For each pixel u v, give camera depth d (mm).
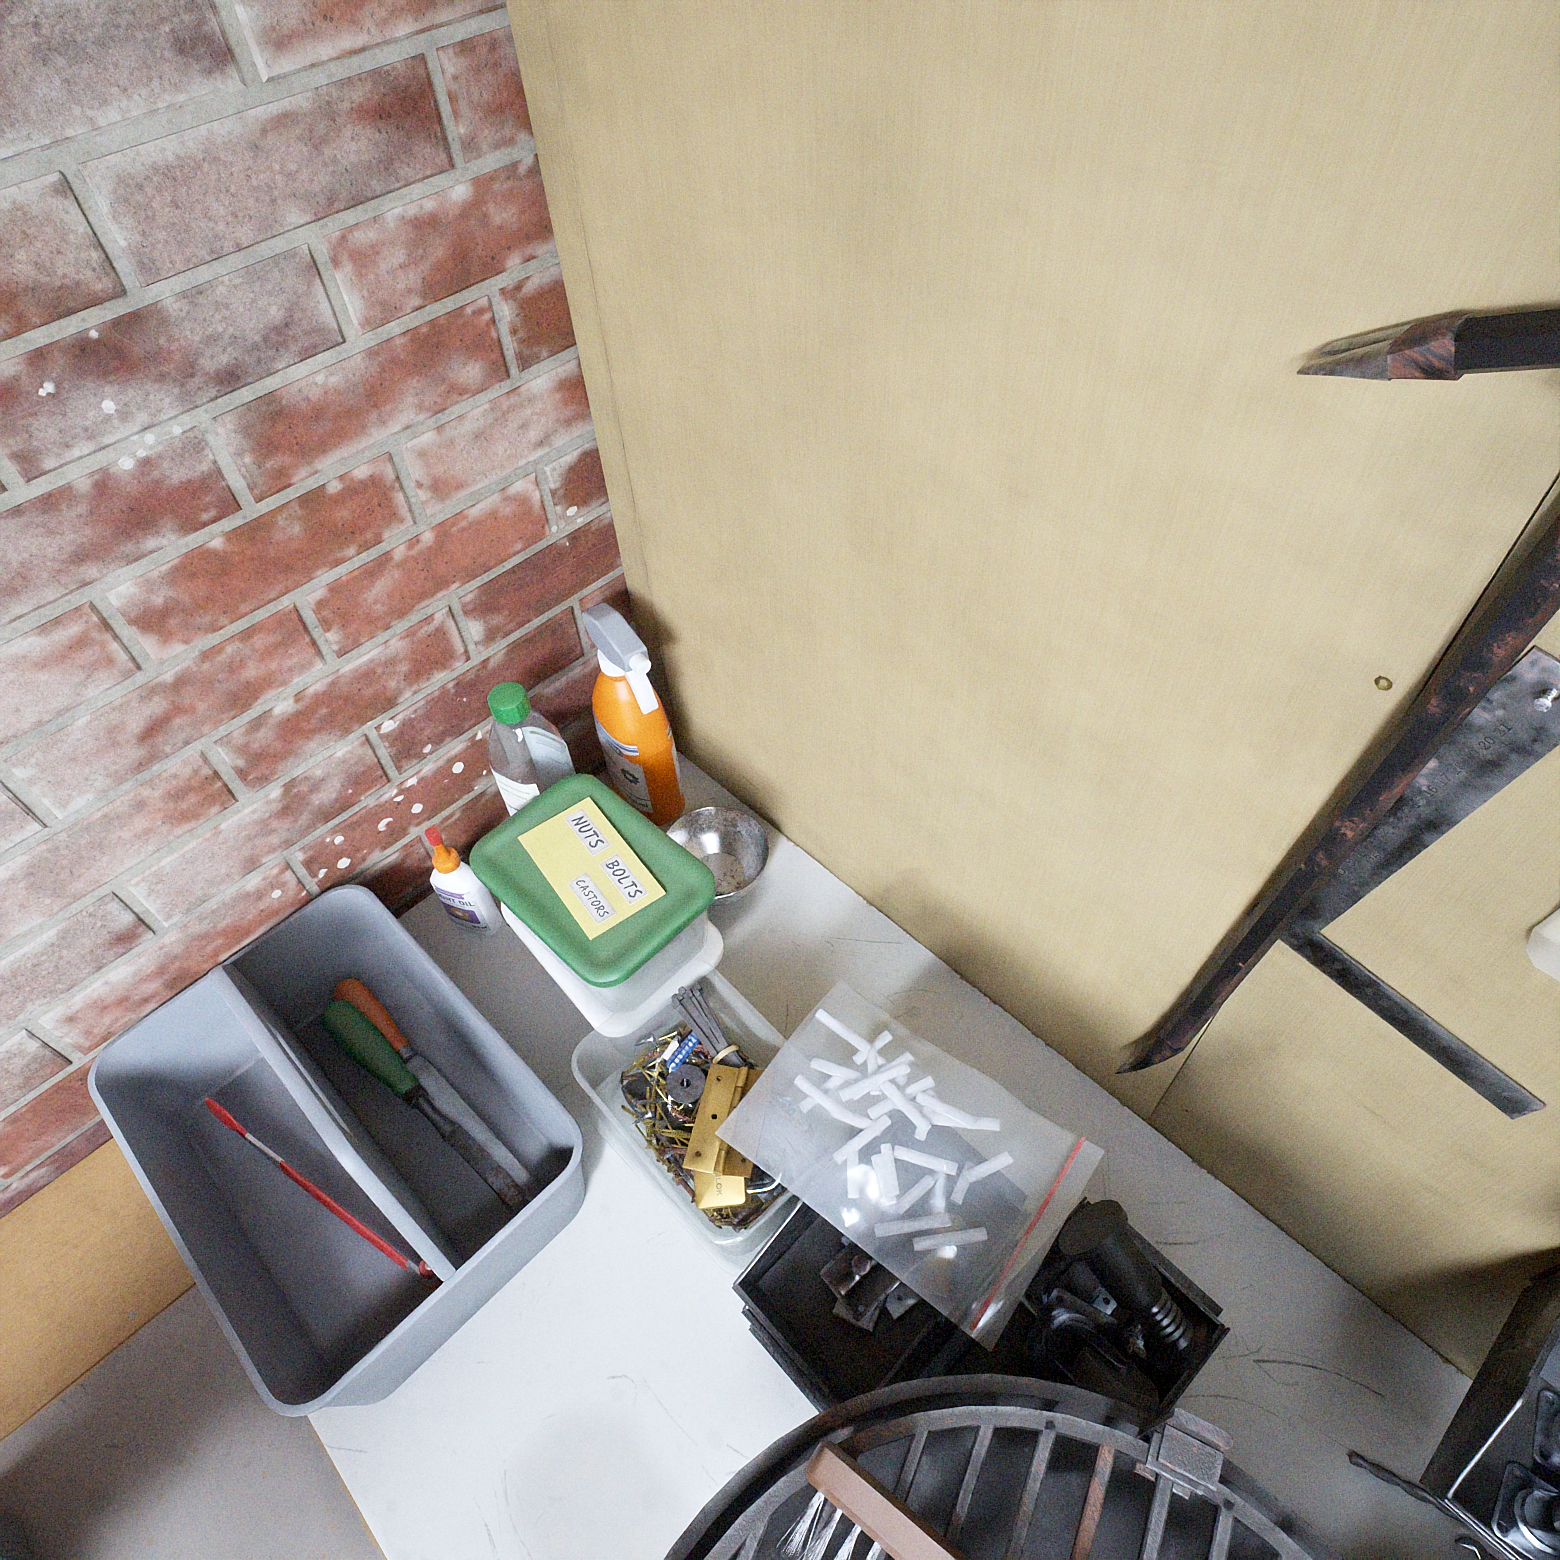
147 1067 859
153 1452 757
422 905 1038
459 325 737
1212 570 495
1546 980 489
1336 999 601
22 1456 761
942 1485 473
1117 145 413
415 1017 953
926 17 442
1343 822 486
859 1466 409
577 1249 814
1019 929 824
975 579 624
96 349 589
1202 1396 722
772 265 598
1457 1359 720
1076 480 524
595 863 836
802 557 748
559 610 966
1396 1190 662
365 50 604
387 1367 710
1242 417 440
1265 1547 428
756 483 737
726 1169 672
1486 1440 516
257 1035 723
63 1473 752
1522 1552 528
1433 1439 698
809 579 758
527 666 971
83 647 673
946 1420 438
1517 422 365
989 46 429
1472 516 394
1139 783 620
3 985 764
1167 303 435
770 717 935
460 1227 828
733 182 583
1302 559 457
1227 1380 728
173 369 622
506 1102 894
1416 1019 559
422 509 802
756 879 980
